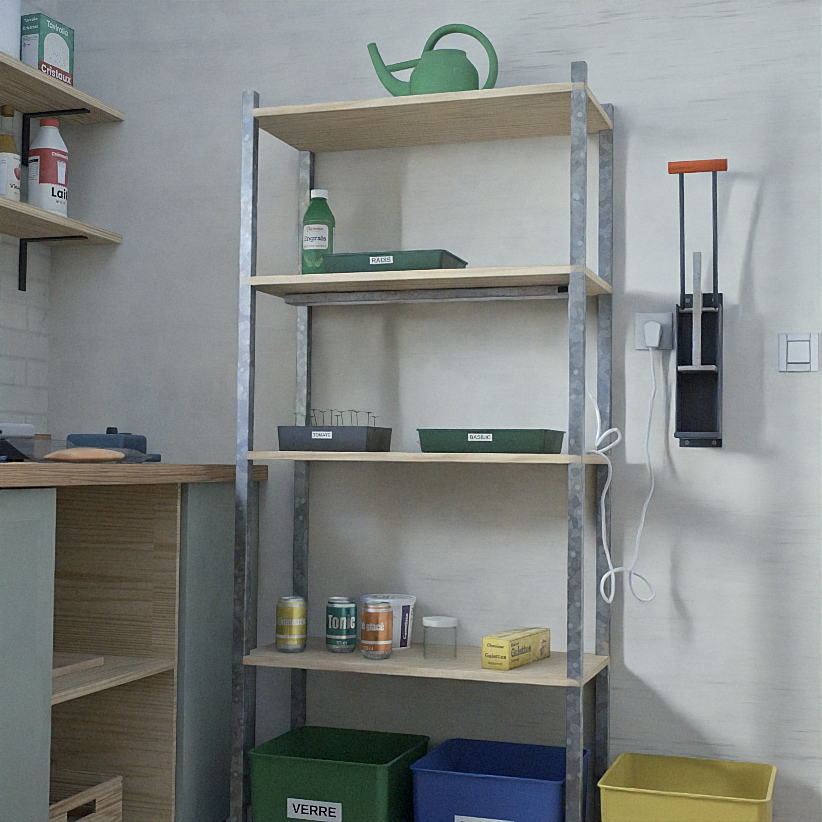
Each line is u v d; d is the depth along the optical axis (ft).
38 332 10.585
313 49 10.060
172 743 8.860
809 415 8.763
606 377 9.114
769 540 8.813
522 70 9.511
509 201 9.502
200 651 9.109
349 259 8.885
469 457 8.363
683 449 9.023
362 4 9.942
